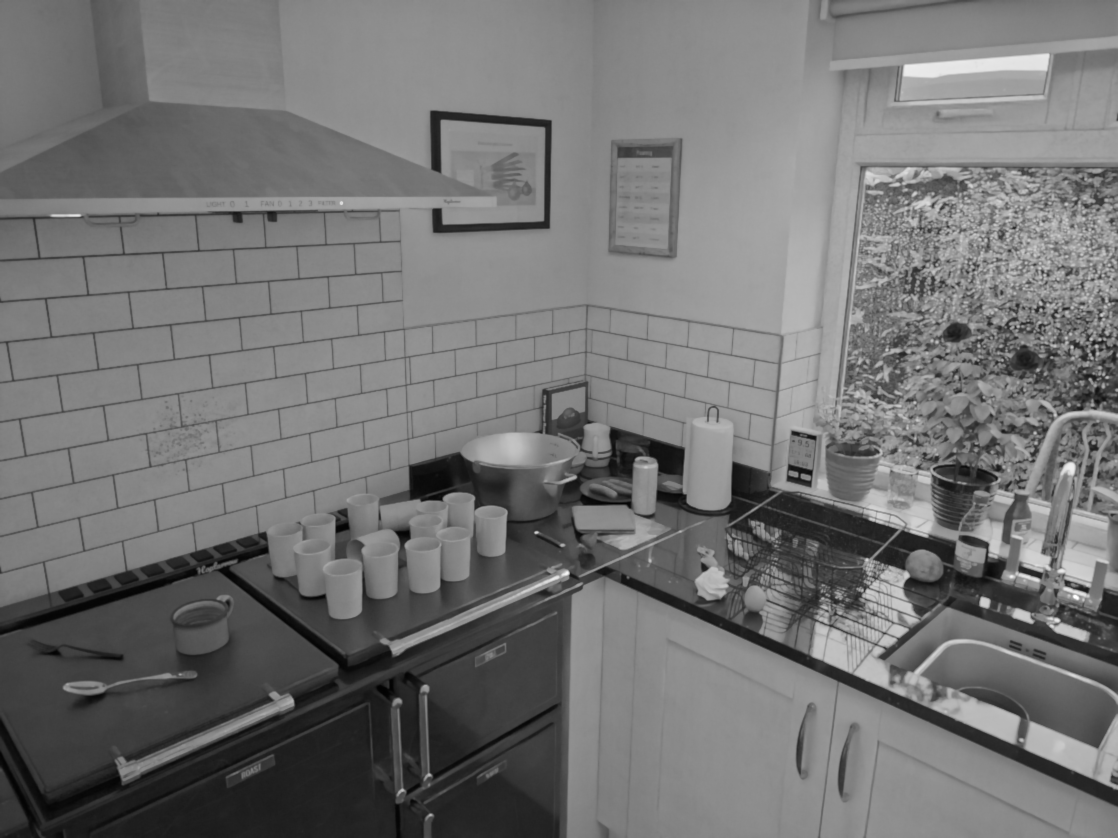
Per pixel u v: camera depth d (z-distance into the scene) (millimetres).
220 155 1459
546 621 1869
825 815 1690
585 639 2025
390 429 2274
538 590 1801
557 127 2488
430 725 1681
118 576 1786
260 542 1973
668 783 2011
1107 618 1770
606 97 2520
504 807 1900
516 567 1891
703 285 2395
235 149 1490
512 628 1806
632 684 2027
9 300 1591
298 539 1813
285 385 2030
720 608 1790
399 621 1652
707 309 2400
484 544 1933
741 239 2278
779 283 2220
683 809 1990
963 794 1478
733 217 2284
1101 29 1685
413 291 2247
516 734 1891
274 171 1497
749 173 2224
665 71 2354
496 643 1769
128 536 1838
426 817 1652
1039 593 1752
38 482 1689
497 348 2487
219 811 1379
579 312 2702
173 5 1467
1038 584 1756
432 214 2238
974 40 1854
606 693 2101
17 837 1162
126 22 1481
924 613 1782
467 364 2418
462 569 1817
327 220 2018
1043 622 1747
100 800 1215
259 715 1353
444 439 2415
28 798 1214
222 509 1981
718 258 2342
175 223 1774
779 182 2167
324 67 1944
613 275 2630
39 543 1713
